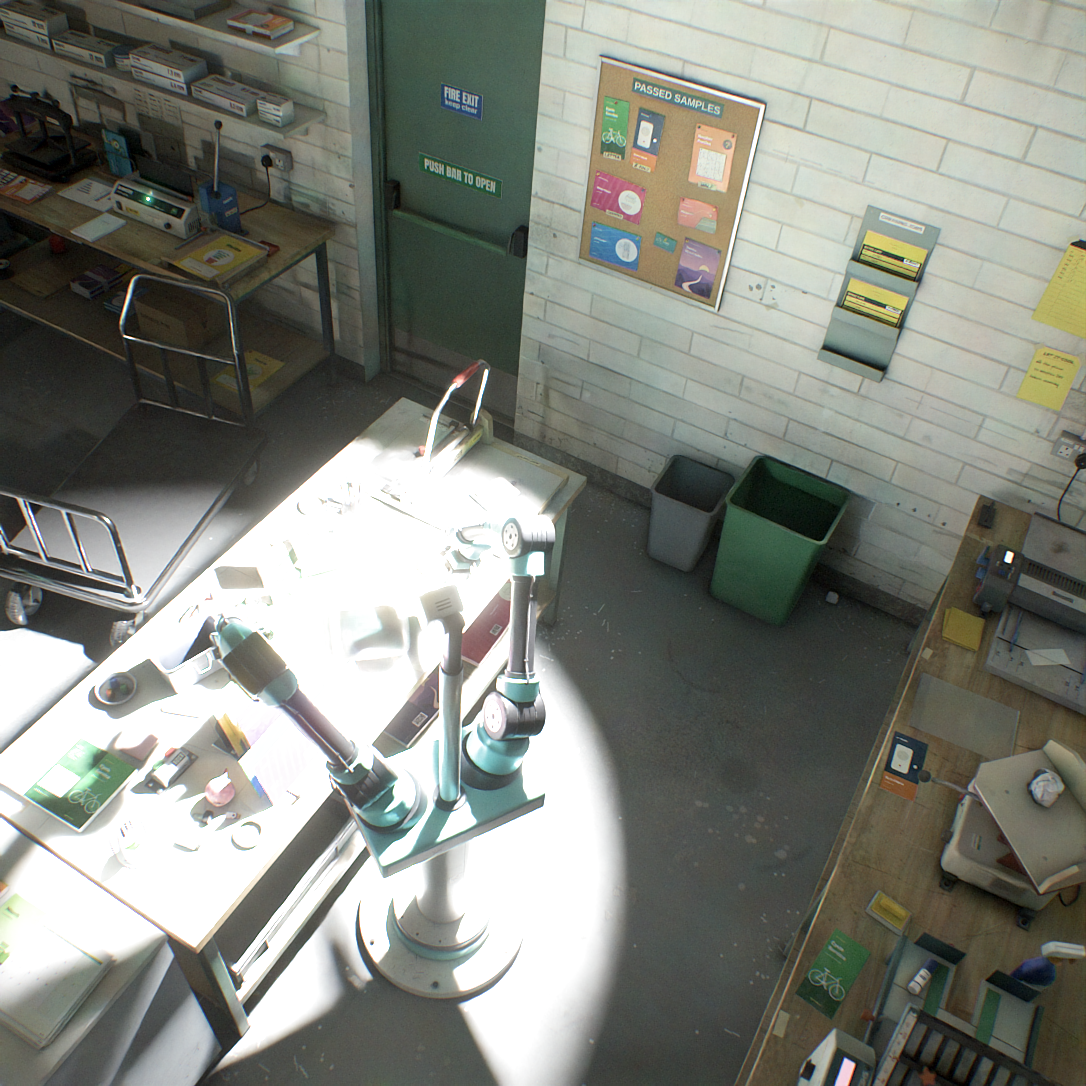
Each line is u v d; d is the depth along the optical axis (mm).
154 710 2809
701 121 3403
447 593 2163
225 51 4258
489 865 3376
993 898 2562
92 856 2502
